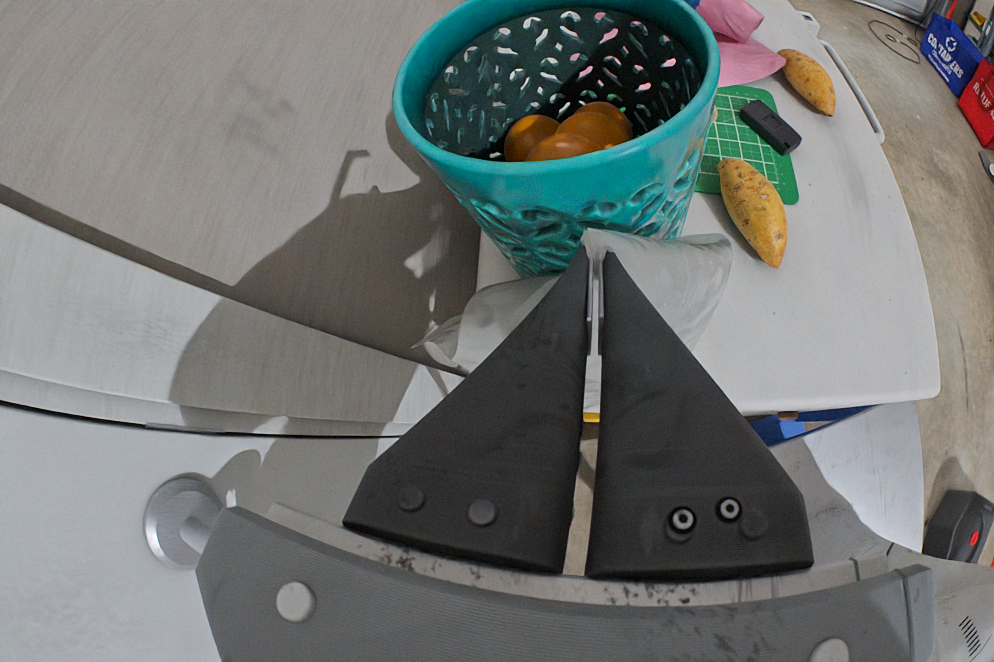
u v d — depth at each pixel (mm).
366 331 371
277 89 237
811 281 266
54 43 61
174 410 175
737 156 313
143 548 136
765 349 273
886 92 862
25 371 81
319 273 306
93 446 121
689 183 164
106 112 113
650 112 228
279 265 263
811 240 272
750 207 263
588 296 94
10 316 73
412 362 431
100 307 124
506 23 189
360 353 341
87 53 85
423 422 68
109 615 96
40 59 57
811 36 298
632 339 76
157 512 147
